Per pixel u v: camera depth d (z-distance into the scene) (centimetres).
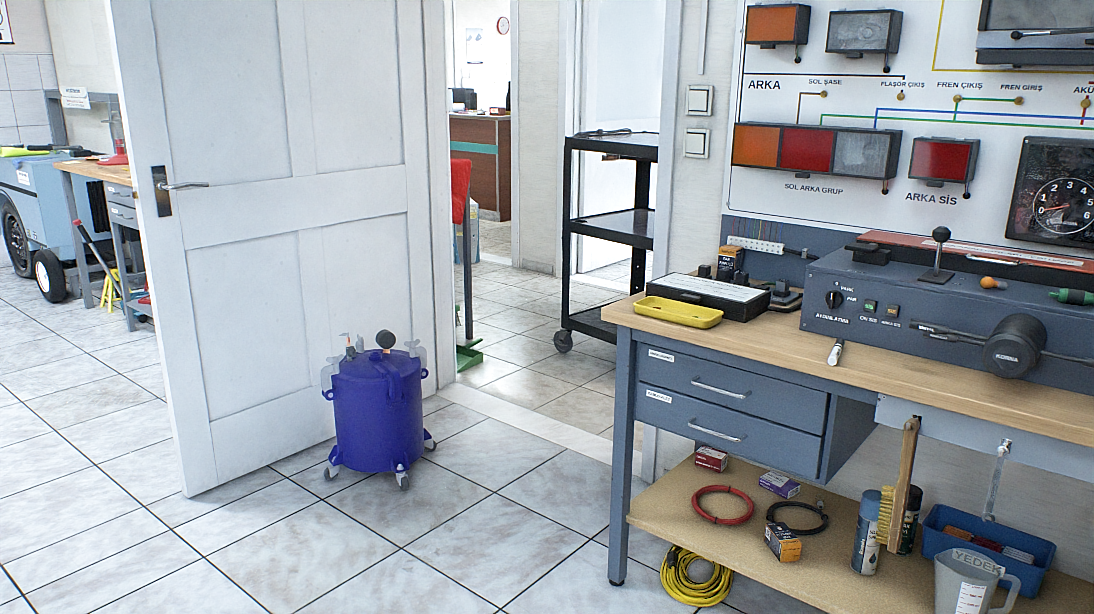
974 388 134.7
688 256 224.3
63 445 273.4
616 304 181.4
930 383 136.8
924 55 164.7
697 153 214.0
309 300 260.4
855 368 143.5
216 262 232.5
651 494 205.8
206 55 217.0
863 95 174.9
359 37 256.0
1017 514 181.3
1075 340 131.3
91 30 461.3
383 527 227.1
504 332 396.7
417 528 226.8
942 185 160.5
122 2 195.7
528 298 455.8
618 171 522.1
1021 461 128.7
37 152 459.4
